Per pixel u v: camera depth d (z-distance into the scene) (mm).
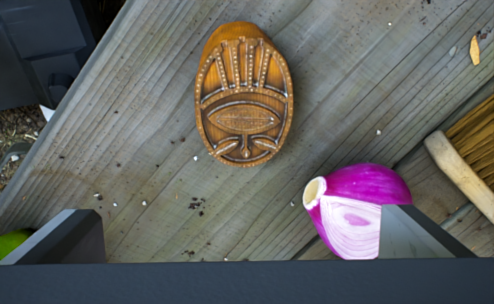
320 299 54
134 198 386
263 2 307
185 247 423
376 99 356
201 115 310
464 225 442
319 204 347
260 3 307
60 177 368
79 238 108
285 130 319
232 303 54
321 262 62
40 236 105
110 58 318
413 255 104
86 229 114
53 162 360
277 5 309
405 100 359
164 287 57
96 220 121
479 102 367
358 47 331
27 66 957
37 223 391
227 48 287
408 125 372
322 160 383
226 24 308
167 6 302
